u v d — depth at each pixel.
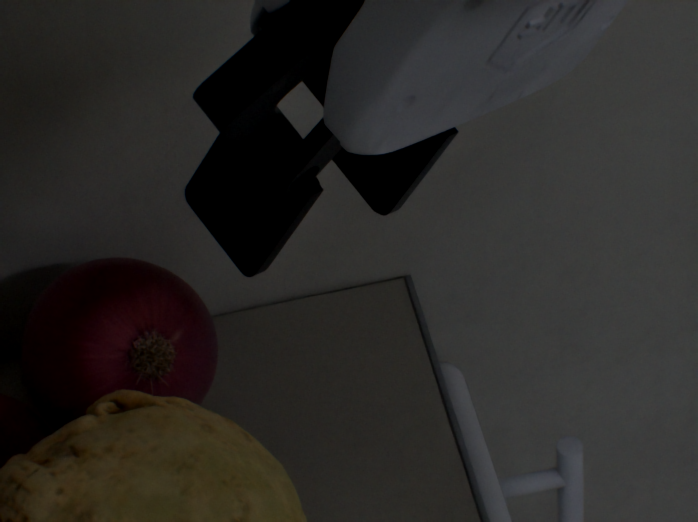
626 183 0.831
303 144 0.487
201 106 0.456
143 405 0.655
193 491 0.620
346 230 0.815
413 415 0.779
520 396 0.911
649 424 0.945
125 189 0.775
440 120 0.479
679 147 0.823
